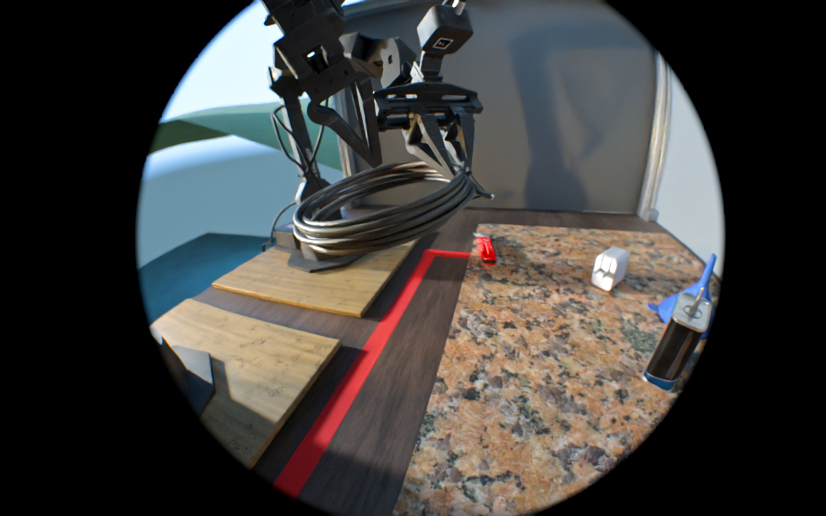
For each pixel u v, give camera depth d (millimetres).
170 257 2586
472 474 220
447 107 315
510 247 666
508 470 221
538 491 197
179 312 445
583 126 800
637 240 659
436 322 429
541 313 430
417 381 328
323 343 379
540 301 459
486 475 218
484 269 572
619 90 725
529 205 955
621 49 672
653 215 773
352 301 474
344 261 602
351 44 340
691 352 233
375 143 218
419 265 608
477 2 729
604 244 650
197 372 307
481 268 577
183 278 2135
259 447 232
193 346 364
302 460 234
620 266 453
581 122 797
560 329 392
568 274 534
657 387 270
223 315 441
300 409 291
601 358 332
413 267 602
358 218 198
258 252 2598
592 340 364
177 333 389
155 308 1684
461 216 919
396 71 316
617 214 861
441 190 211
